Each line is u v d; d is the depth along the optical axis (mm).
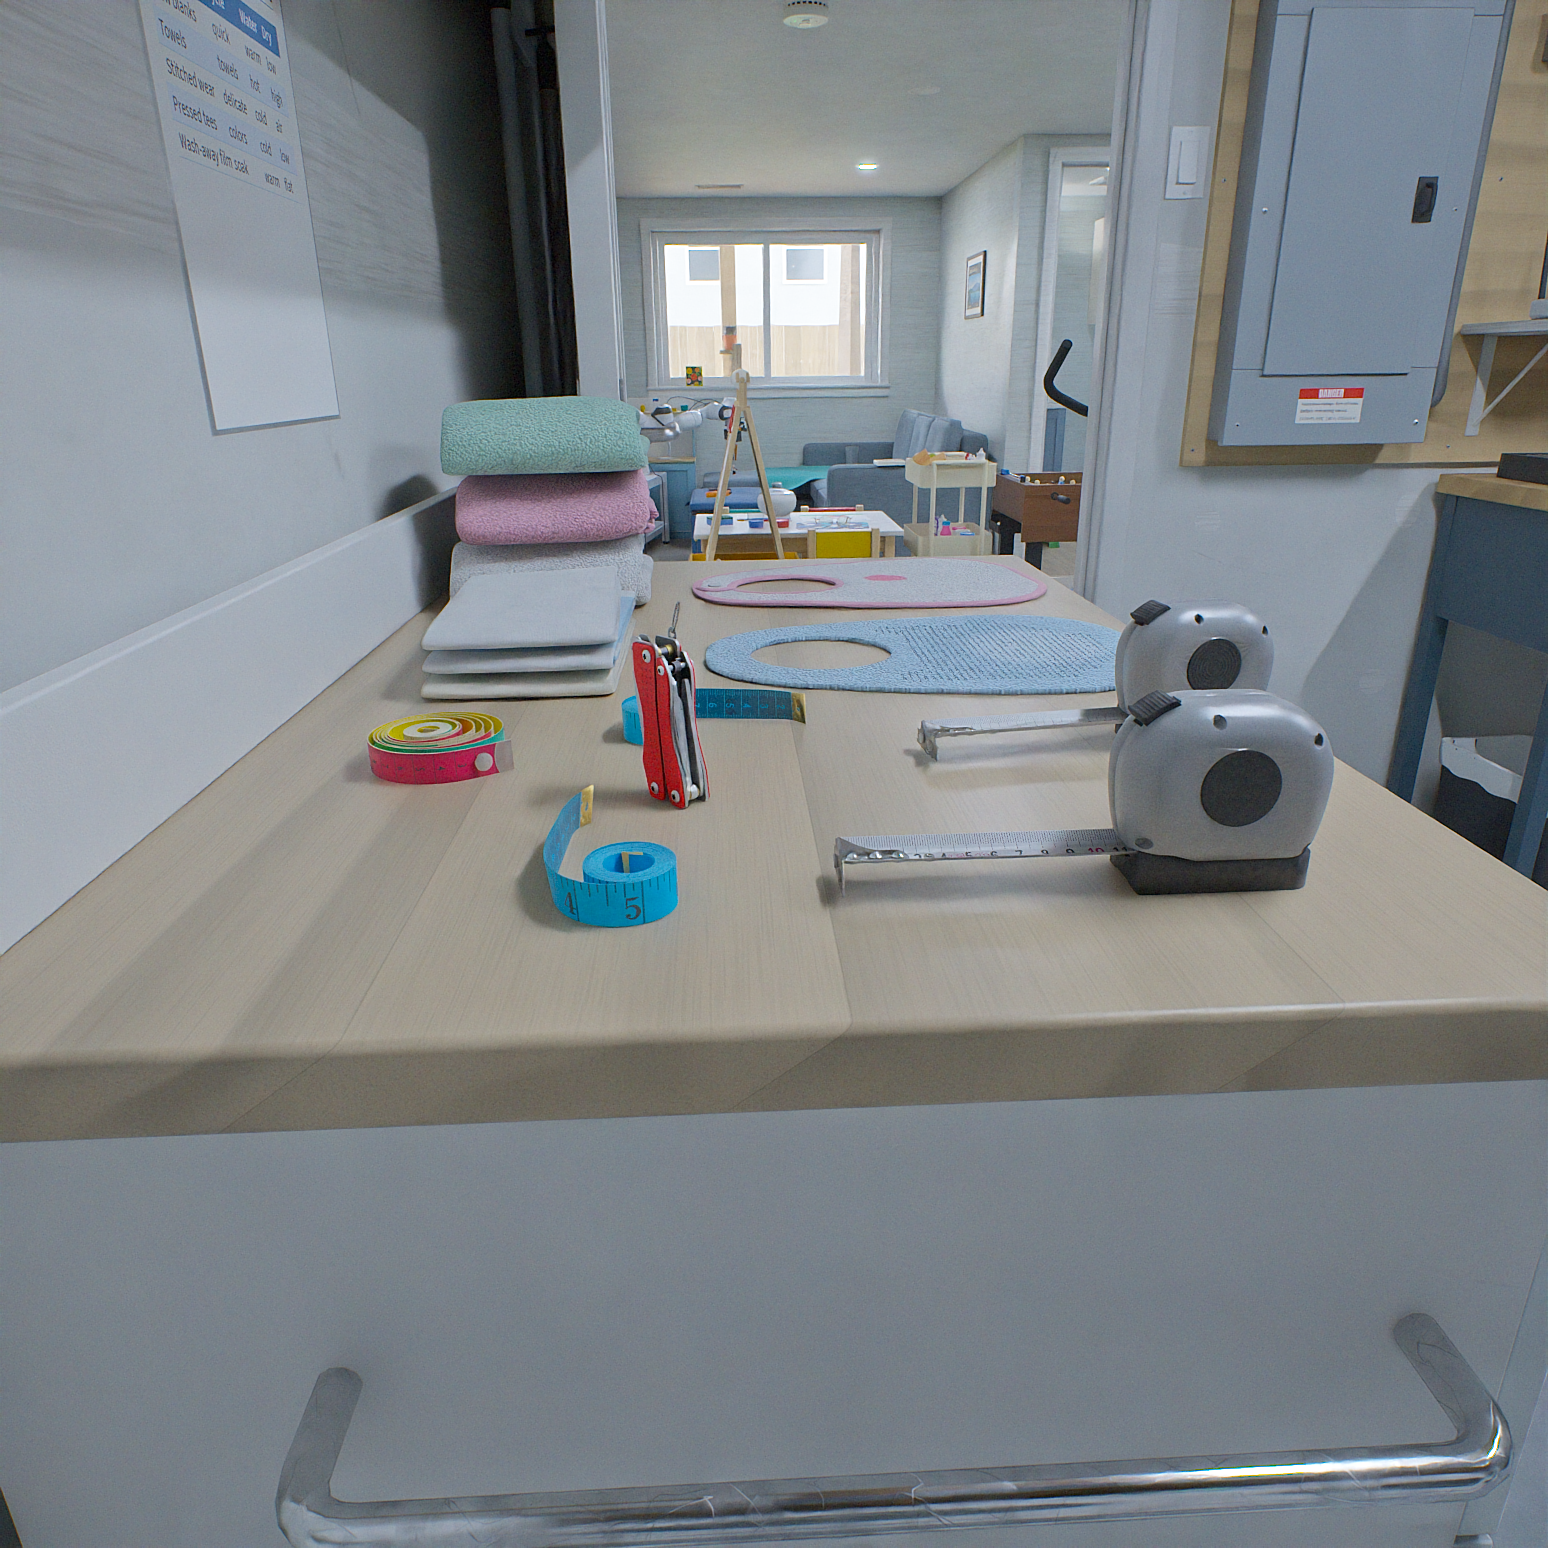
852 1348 390
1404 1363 407
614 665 689
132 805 471
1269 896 418
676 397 7404
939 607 921
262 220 697
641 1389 392
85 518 496
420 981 367
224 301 639
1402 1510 435
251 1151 348
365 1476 400
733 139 5226
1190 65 1903
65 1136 338
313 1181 353
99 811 447
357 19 902
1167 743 397
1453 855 451
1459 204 1900
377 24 956
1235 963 372
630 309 7214
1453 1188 378
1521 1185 379
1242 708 399
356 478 867
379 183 948
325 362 802
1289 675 2305
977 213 6137
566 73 1048
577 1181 359
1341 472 2162
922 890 426
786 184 6540
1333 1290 392
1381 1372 408
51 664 468
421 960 380
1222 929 394
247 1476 397
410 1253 366
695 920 405
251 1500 402
